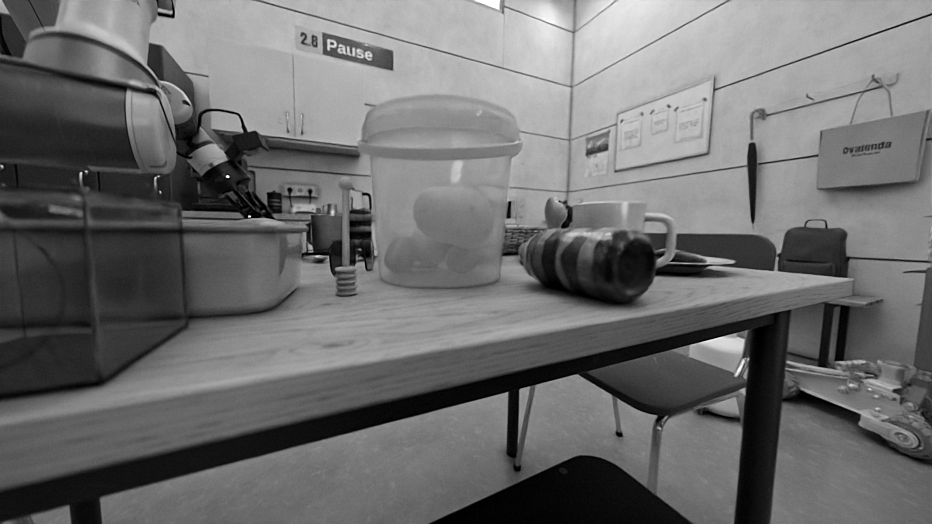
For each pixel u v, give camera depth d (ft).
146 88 0.925
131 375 0.414
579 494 1.311
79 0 0.971
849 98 5.756
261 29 7.594
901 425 3.573
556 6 11.300
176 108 1.616
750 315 0.986
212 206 5.957
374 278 1.254
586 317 0.713
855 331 5.758
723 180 7.560
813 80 6.164
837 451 3.618
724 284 1.185
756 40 6.937
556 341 0.637
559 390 4.948
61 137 0.843
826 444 3.736
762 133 6.883
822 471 3.311
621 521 1.191
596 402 4.610
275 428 0.574
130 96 0.902
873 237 5.546
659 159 8.914
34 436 0.328
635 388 2.204
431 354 0.518
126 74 0.951
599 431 3.941
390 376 0.490
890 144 5.225
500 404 4.534
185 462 0.520
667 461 3.436
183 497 2.921
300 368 0.440
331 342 0.541
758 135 6.945
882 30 5.410
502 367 0.583
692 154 8.120
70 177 5.213
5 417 0.322
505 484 3.104
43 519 2.689
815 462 3.441
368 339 0.557
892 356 5.393
